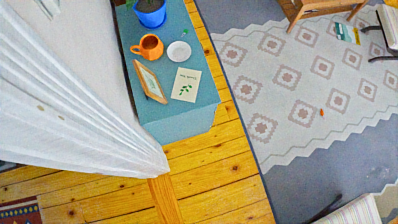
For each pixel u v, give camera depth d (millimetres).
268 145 1741
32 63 266
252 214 1607
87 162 562
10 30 223
